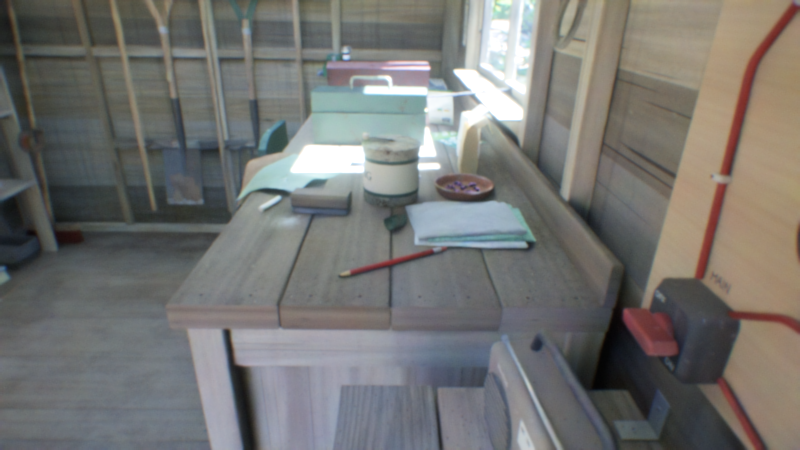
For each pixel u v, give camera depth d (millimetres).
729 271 378
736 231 371
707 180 406
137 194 2687
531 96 988
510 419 411
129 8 2293
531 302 604
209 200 2706
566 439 356
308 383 683
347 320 599
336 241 751
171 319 596
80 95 2459
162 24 2203
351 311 593
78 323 1951
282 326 602
